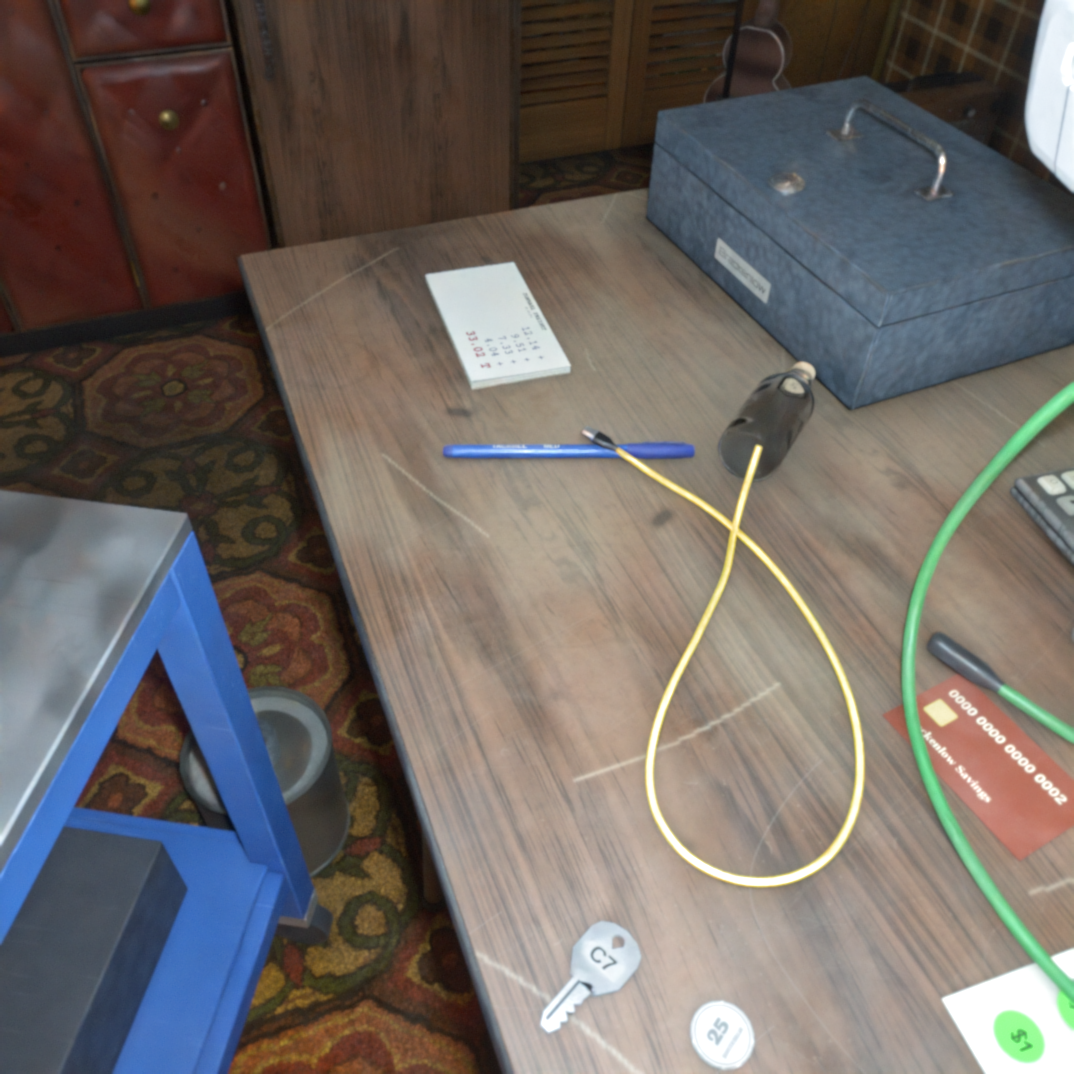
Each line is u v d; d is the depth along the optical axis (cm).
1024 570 53.9
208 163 167.4
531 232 78.9
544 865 41.3
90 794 123.6
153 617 61.3
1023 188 66.5
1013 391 65.5
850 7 249.2
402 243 77.2
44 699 53.5
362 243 77.0
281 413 177.8
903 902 40.5
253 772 82.6
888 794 44.0
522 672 48.3
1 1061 73.2
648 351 67.7
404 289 72.5
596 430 58.9
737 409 63.4
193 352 190.3
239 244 179.6
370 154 176.4
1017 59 214.6
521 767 44.6
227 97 161.0
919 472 59.5
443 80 171.9
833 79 262.3
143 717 131.8
